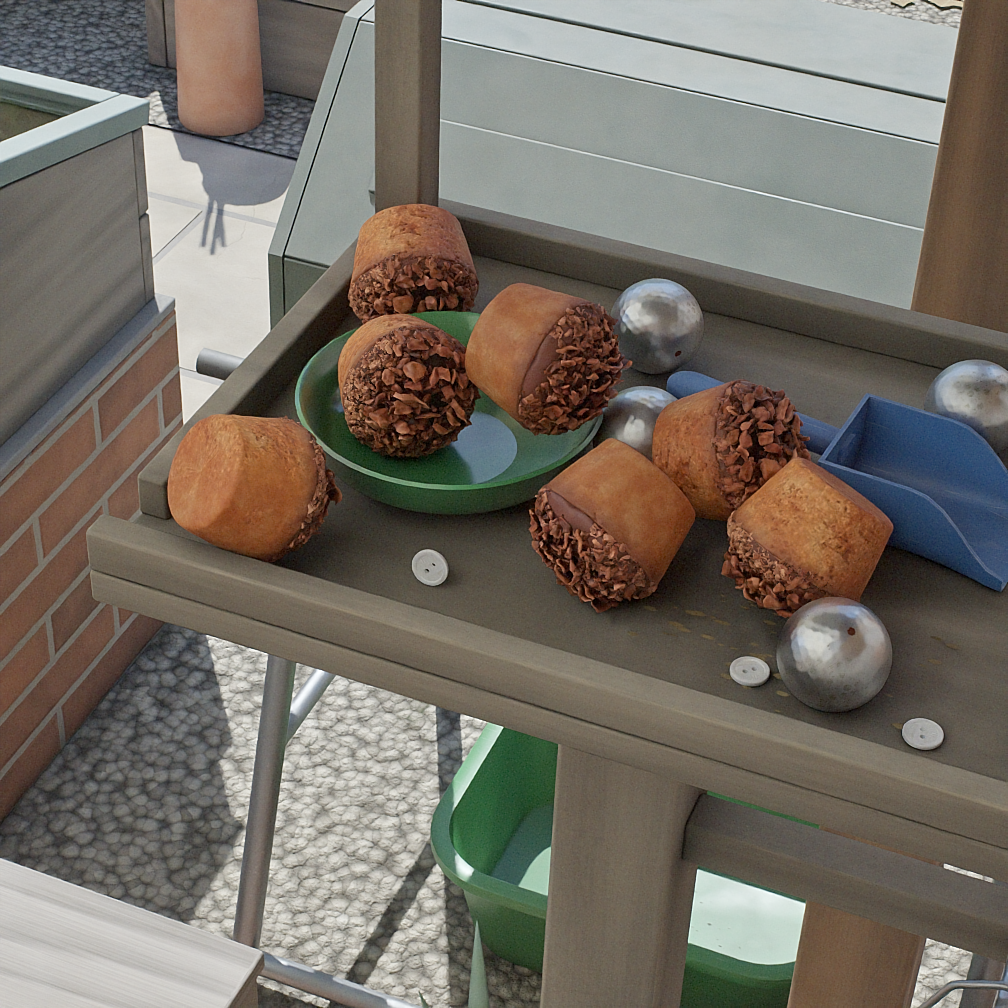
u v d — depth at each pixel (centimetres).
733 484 85.4
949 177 114.6
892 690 82.5
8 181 201.5
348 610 82.1
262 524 83.3
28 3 386.5
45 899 162.7
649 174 156.3
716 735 78.3
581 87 159.1
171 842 228.5
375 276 96.3
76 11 384.5
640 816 99.8
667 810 98.9
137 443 236.2
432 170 101.7
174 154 345.3
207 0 336.0
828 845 100.8
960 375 92.3
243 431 83.1
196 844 228.4
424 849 229.0
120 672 247.3
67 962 158.1
